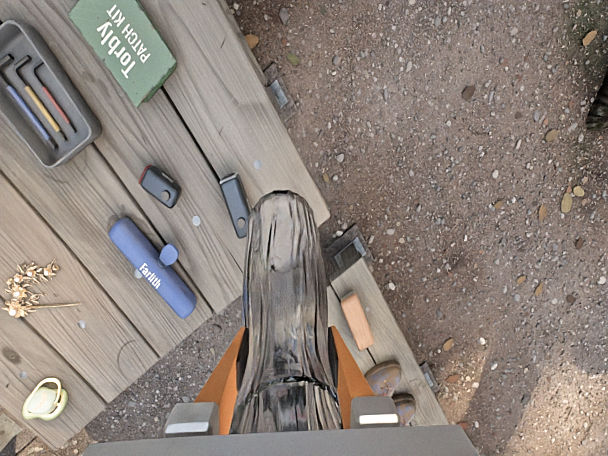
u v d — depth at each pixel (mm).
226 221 519
